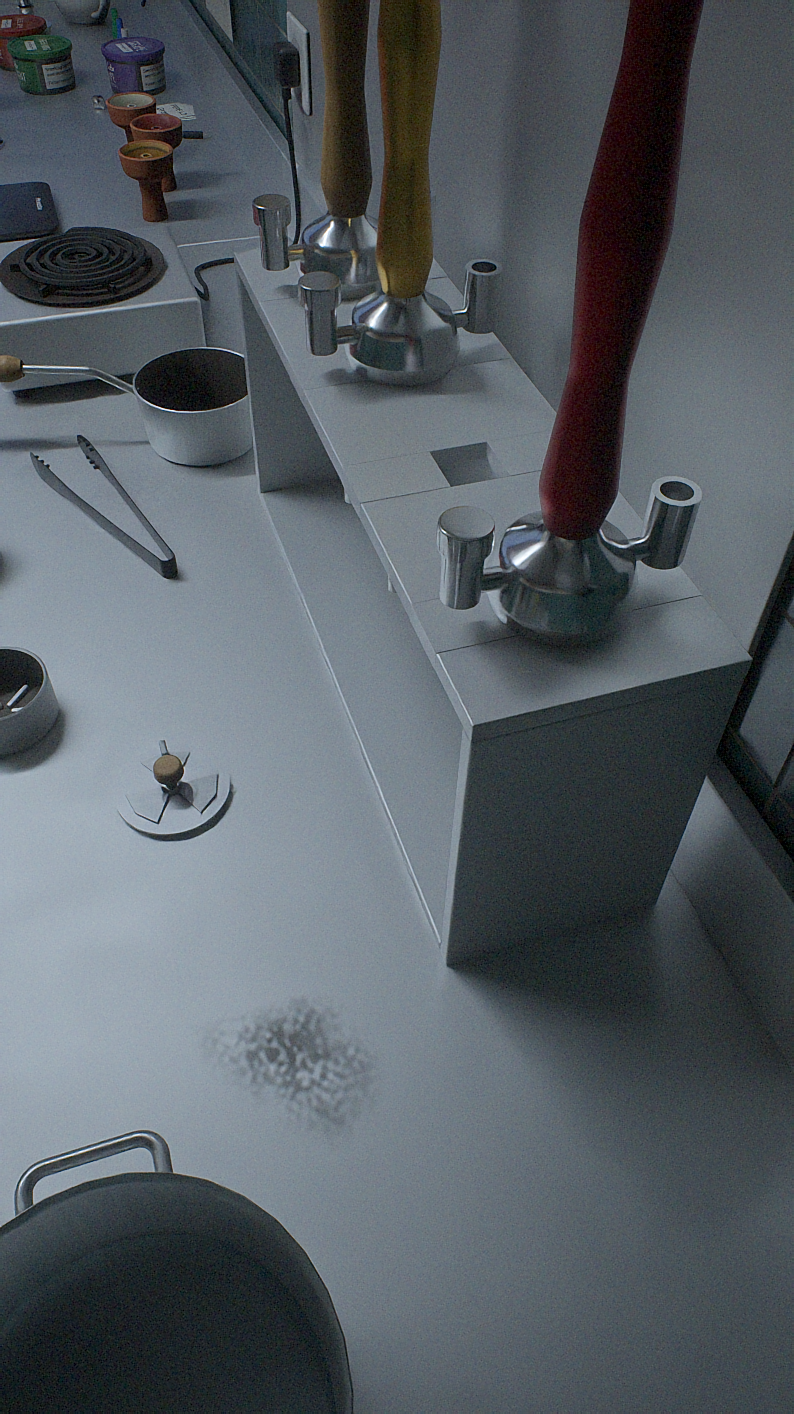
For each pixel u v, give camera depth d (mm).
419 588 534
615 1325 508
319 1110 578
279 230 726
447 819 707
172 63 1864
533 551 492
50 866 686
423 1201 546
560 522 476
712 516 569
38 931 653
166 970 635
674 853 626
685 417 573
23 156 1547
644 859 619
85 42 1942
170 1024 611
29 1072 590
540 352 734
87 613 857
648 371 600
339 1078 590
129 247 1098
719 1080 593
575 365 425
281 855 695
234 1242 459
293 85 1162
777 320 481
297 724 776
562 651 504
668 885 683
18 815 714
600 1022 616
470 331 687
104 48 1707
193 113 1684
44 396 1087
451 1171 556
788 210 458
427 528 569
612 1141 569
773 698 567
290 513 941
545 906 623
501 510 581
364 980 633
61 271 1061
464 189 800
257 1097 582
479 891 583
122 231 1125
